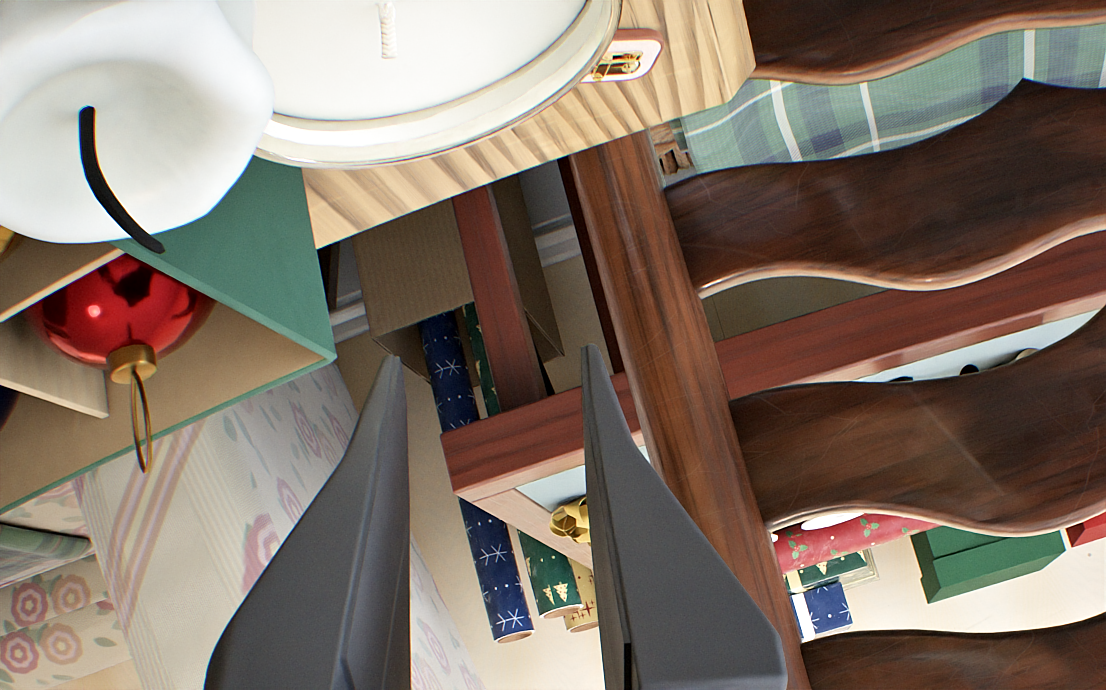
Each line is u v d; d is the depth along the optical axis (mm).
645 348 544
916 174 532
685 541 190
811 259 540
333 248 1644
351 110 243
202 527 907
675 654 176
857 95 822
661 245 555
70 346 278
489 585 1404
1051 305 807
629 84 355
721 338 1661
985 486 503
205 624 894
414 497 1692
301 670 170
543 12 230
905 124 874
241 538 915
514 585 1409
